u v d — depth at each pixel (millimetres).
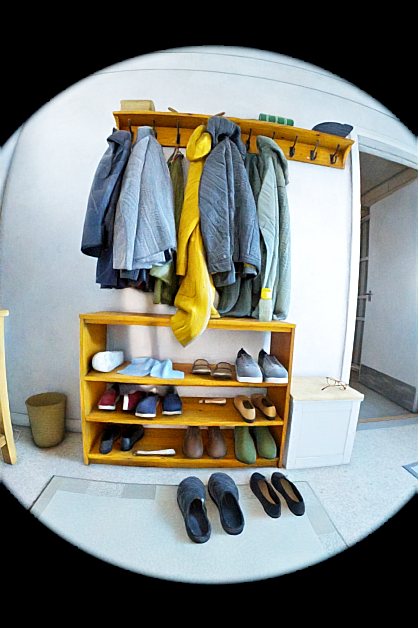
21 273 1252
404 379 1859
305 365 1425
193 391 1378
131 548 645
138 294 1317
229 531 736
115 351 1244
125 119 1174
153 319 1023
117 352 1217
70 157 1232
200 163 1102
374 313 2349
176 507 854
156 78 1236
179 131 1257
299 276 1386
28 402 1159
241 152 1179
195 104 1269
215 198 1041
